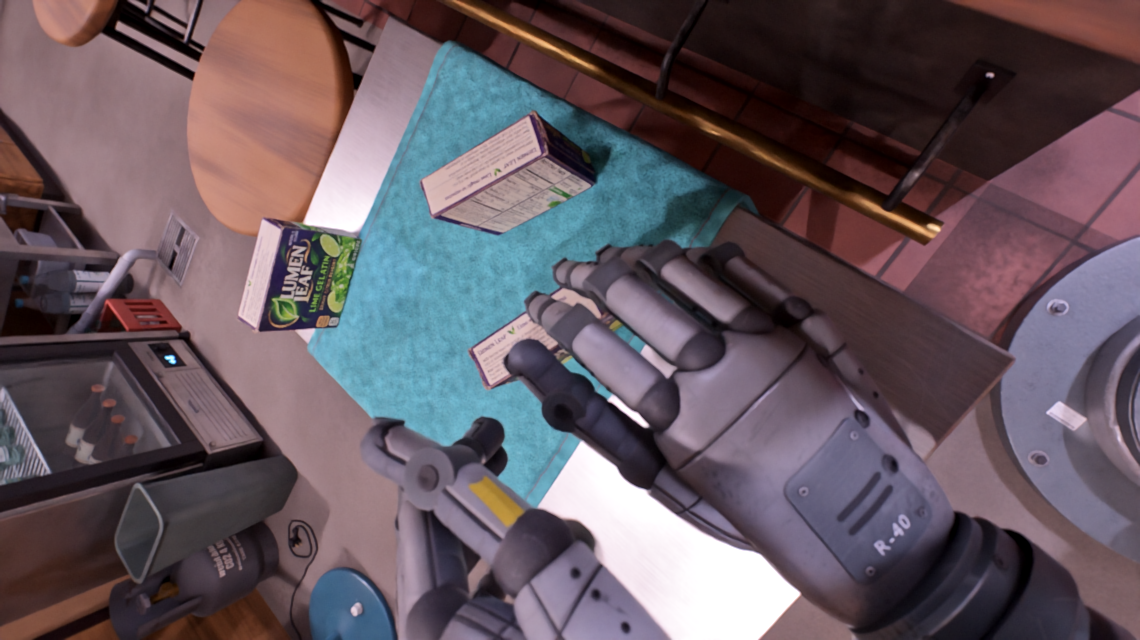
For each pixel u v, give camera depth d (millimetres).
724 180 990
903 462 147
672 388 149
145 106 1962
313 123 556
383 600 1406
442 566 124
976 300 815
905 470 145
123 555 1291
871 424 151
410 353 385
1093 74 473
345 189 421
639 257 183
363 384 406
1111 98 488
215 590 1431
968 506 823
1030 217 783
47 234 2121
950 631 124
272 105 590
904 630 132
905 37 583
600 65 829
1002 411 765
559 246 327
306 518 1562
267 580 1654
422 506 127
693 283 168
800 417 142
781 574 150
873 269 879
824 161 911
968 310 820
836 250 904
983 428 813
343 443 1483
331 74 541
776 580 274
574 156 284
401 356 389
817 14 641
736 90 977
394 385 393
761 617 278
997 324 804
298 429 1573
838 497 138
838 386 151
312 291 382
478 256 356
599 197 314
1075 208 760
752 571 280
